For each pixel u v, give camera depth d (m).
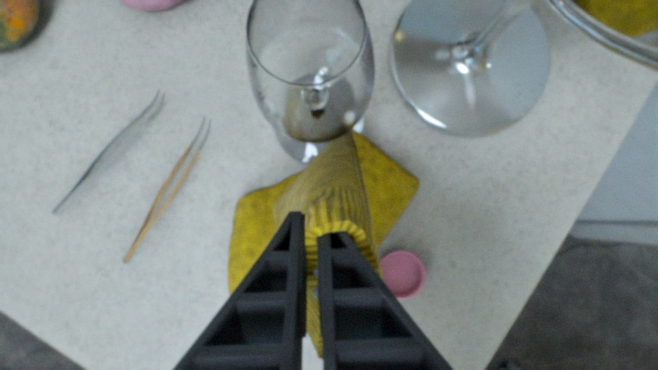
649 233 0.759
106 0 0.316
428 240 0.308
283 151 0.311
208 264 0.306
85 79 0.313
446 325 0.305
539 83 0.305
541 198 0.310
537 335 1.054
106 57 0.314
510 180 0.310
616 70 0.315
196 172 0.310
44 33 0.315
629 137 0.550
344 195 0.142
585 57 0.315
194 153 0.311
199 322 0.304
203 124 0.302
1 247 0.307
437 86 0.302
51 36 0.315
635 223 0.776
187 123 0.312
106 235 0.307
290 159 0.311
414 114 0.308
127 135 0.311
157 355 0.303
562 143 0.312
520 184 0.310
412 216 0.309
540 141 0.312
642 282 1.061
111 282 0.306
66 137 0.311
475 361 0.304
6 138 0.311
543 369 1.049
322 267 0.113
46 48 0.314
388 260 0.303
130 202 0.309
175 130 0.311
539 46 0.306
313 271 0.132
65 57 0.314
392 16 0.316
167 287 0.305
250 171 0.310
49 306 0.304
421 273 0.297
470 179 0.310
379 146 0.311
